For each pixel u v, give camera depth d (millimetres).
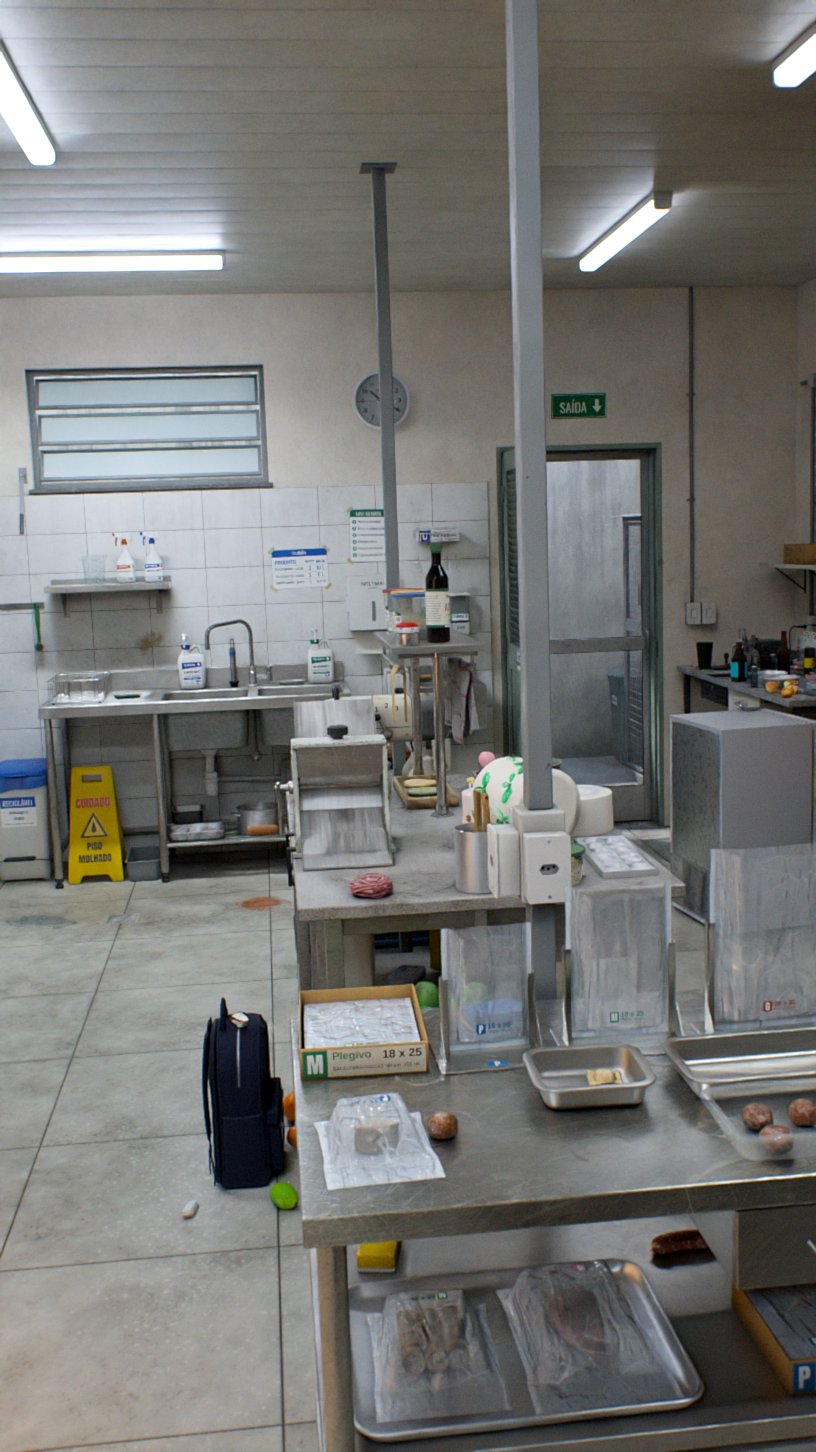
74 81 3647
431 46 3475
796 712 5862
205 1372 2757
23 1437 2575
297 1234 3288
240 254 5958
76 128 4062
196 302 6900
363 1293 2070
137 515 7008
